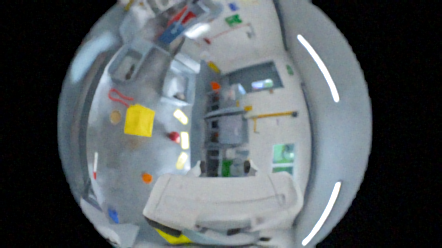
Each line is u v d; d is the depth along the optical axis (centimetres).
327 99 74.7
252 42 180.4
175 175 12.0
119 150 28.9
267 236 97.6
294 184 7.5
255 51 211.2
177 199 8.4
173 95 60.8
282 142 193.0
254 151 219.5
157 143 48.6
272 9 58.6
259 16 92.4
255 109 234.1
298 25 49.3
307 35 48.4
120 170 26.9
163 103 54.0
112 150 25.5
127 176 29.2
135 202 27.1
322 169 86.1
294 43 110.1
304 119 157.3
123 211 17.9
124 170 28.8
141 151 39.4
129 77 31.1
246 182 10.3
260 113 225.2
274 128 200.2
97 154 17.3
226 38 178.9
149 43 32.1
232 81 305.2
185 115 69.4
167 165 51.8
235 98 196.2
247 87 271.4
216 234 143.1
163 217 5.7
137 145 38.0
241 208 7.2
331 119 70.8
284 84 192.8
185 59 63.2
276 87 219.5
